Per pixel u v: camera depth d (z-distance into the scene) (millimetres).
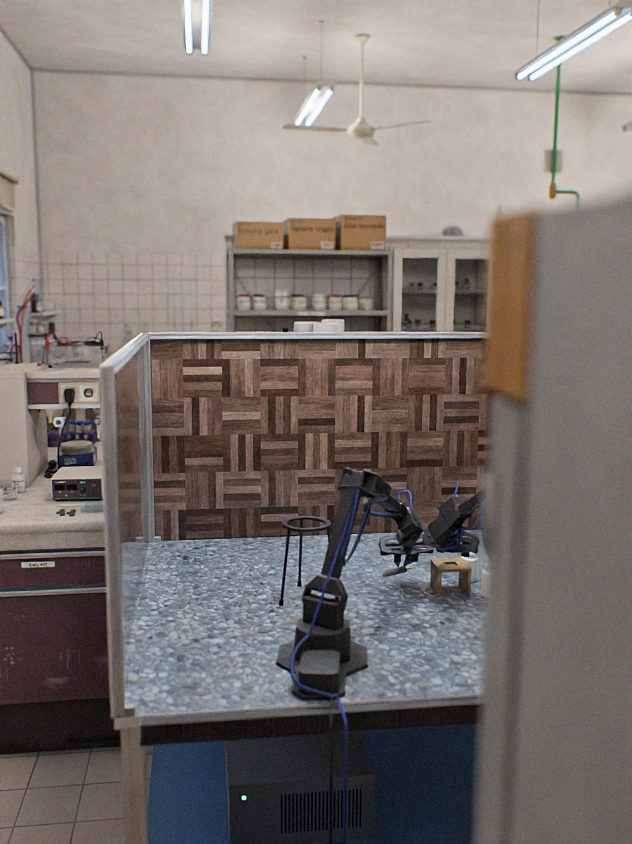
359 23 6759
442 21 6697
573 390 513
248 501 2803
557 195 9189
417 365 2811
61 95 8324
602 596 481
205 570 2495
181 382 2711
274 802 2187
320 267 6503
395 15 6556
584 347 498
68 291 8615
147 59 7863
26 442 3304
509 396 614
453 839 2240
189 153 8580
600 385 479
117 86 8384
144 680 1795
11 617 2899
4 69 7097
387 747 2688
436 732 2780
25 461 3315
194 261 8745
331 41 7256
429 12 6480
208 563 2558
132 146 8492
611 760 473
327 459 2818
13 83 7444
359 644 1960
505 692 637
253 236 6026
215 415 2743
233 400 2744
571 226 512
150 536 2756
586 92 9058
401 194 8948
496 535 655
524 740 601
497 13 6495
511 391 610
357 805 2222
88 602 2929
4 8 6444
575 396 511
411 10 6436
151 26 6868
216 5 6348
